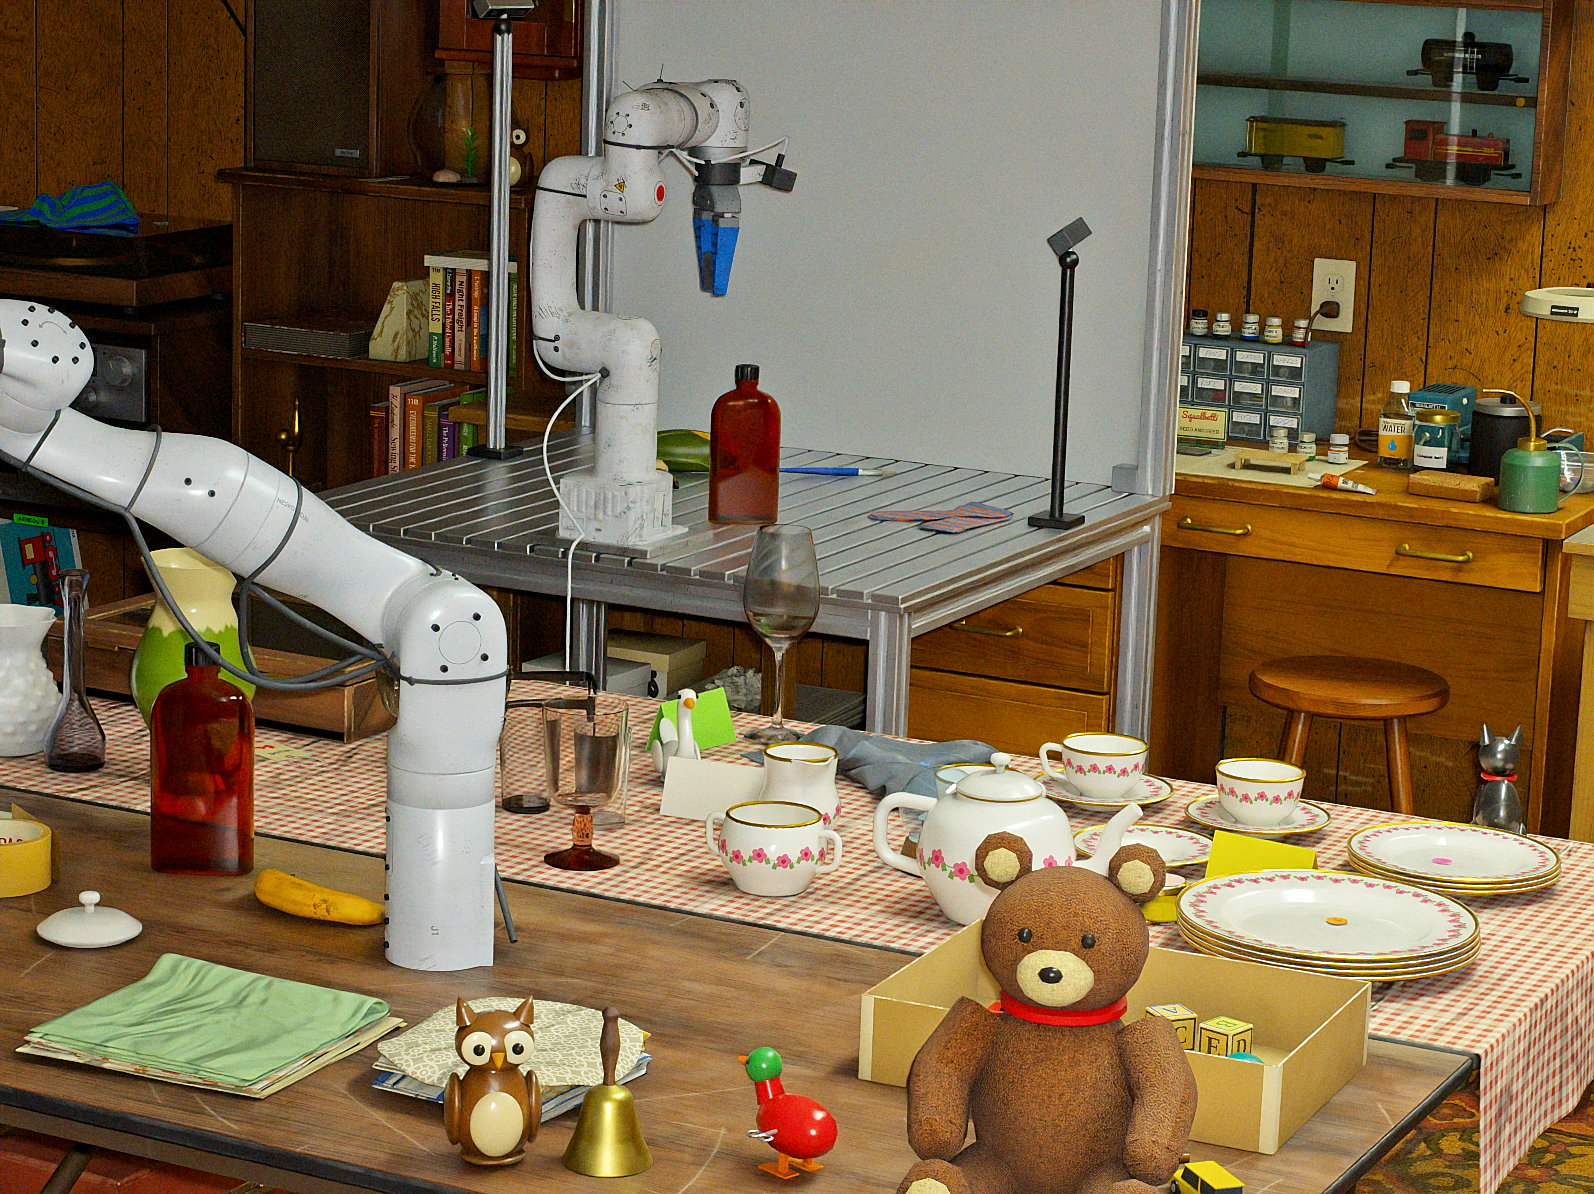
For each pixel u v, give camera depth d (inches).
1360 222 234.93
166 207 276.49
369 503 201.54
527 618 255.52
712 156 196.07
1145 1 208.46
